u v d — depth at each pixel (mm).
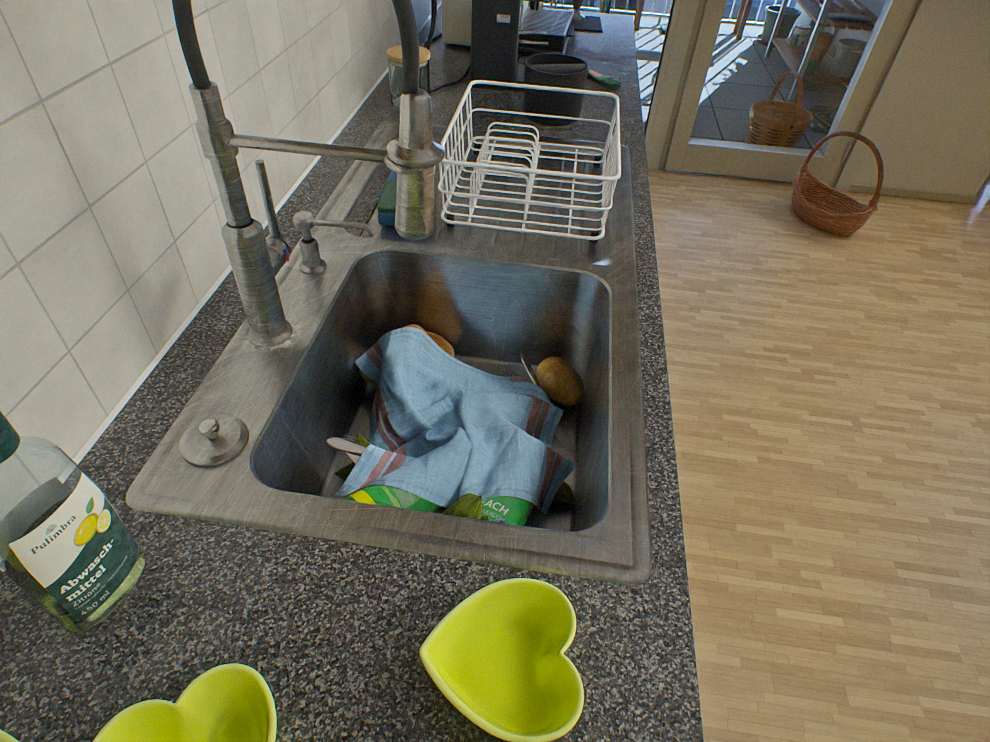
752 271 2558
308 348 756
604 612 531
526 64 1242
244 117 856
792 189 3115
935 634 1467
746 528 1656
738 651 1416
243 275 682
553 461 785
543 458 772
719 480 1768
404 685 481
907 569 1589
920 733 1308
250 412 674
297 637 503
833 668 1398
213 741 441
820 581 1553
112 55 597
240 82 834
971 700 1362
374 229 968
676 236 2732
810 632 1456
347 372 897
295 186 1045
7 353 523
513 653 496
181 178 731
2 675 473
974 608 1519
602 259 934
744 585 1536
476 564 558
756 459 1831
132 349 683
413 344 891
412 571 550
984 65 2674
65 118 551
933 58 2683
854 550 1622
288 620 513
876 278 2562
